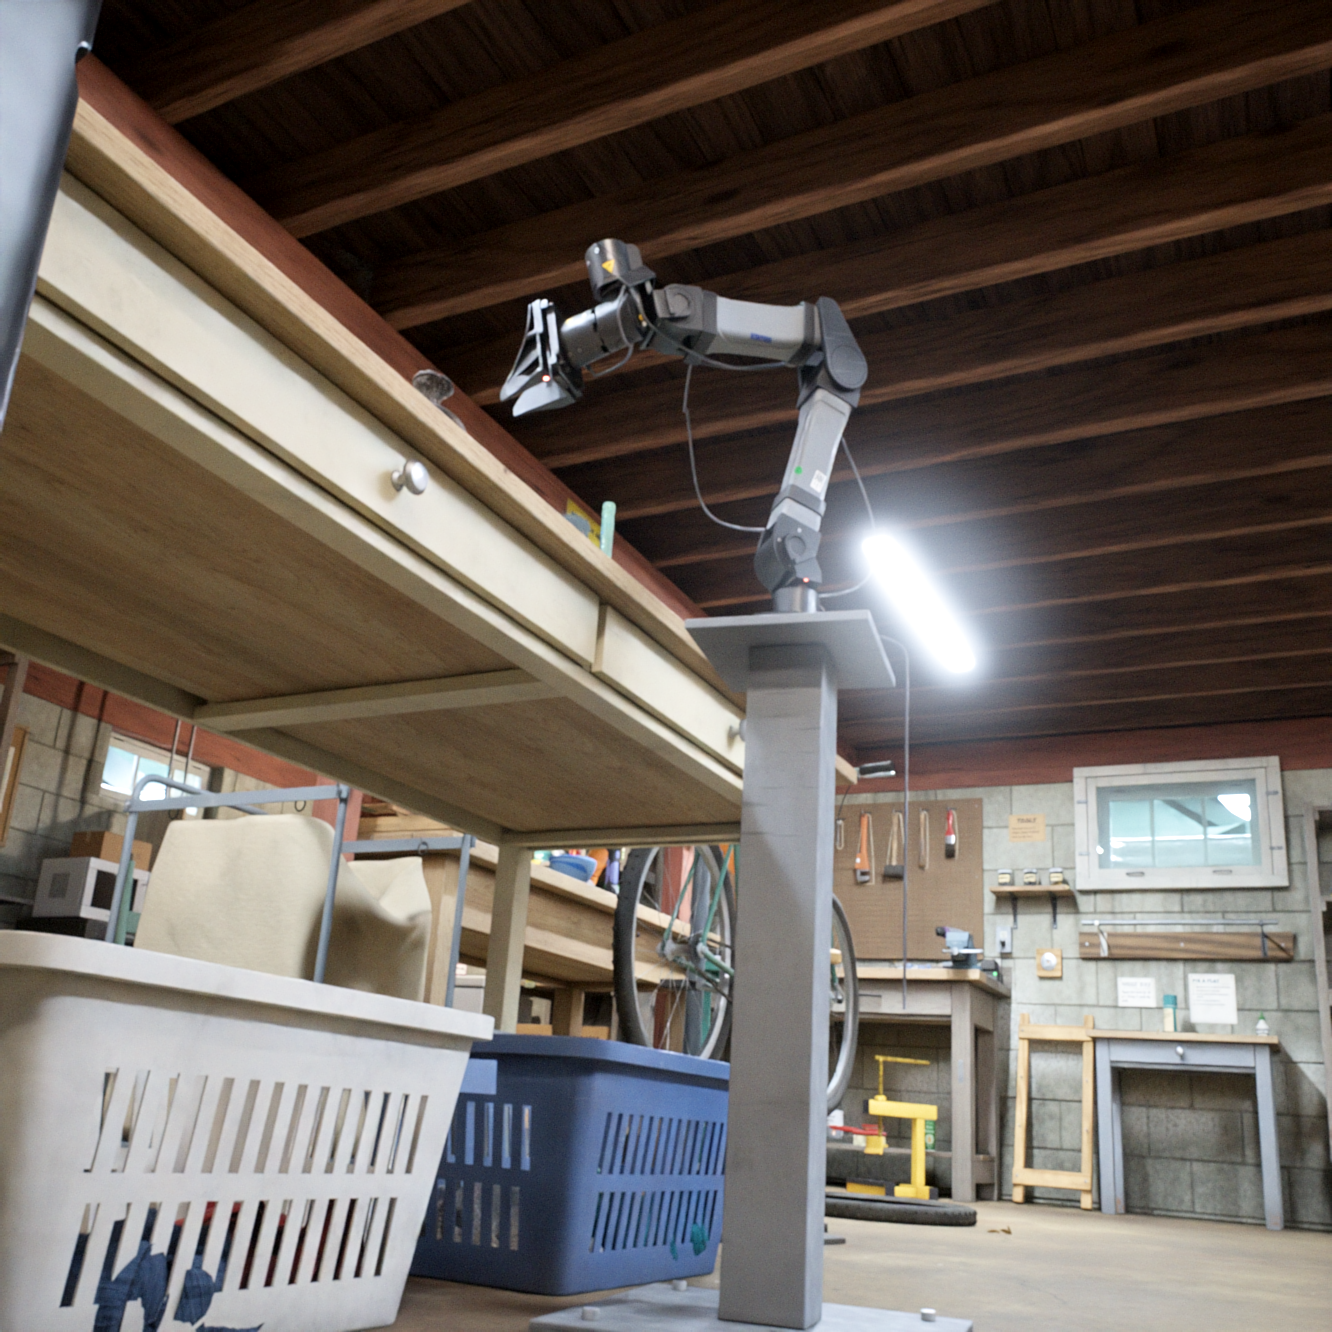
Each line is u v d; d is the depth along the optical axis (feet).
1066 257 10.016
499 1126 5.323
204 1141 3.412
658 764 6.804
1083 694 19.681
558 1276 5.125
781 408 12.470
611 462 14.965
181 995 3.321
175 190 3.321
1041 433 12.552
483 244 11.197
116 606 5.167
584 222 10.689
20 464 4.040
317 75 9.696
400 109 9.958
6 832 20.075
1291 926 18.906
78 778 21.393
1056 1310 6.001
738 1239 4.572
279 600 4.968
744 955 4.864
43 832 20.730
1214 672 18.867
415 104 9.897
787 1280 4.483
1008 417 12.768
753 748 5.097
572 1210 5.165
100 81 8.836
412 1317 4.345
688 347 5.600
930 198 10.438
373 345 11.306
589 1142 5.234
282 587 4.840
